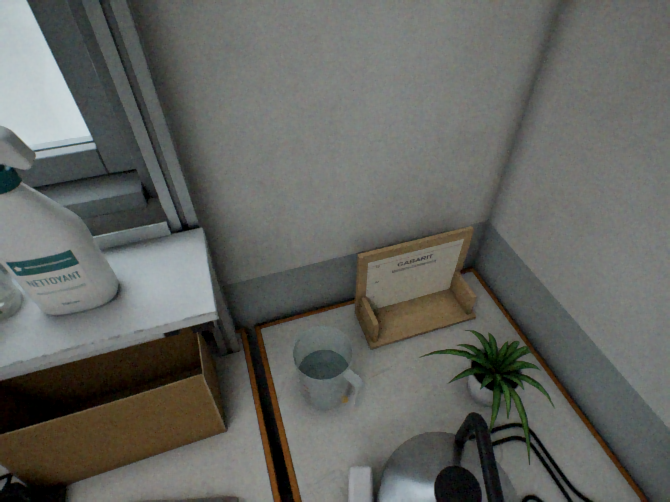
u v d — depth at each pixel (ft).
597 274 2.324
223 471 2.447
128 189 2.023
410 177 2.645
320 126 2.192
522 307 3.046
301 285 3.040
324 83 2.036
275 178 2.328
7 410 2.280
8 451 2.085
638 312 2.130
